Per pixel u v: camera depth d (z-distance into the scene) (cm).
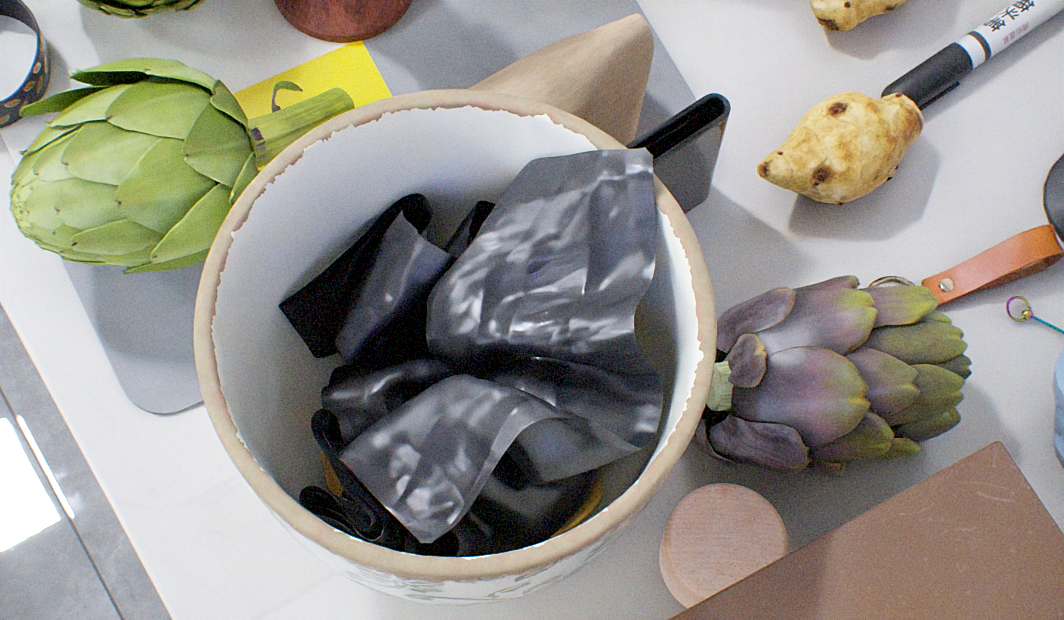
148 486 91.3
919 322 87.7
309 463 84.2
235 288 76.5
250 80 99.0
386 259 80.6
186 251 87.9
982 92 100.2
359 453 76.1
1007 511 82.1
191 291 94.7
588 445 75.2
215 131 88.2
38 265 95.3
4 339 172.4
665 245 77.1
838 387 84.9
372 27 99.5
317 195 79.4
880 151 94.1
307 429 85.0
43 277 95.1
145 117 87.4
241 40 99.9
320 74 99.3
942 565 81.2
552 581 77.2
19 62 99.1
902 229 97.2
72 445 168.9
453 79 99.4
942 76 98.6
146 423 92.5
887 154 94.4
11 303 94.5
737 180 98.0
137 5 96.4
